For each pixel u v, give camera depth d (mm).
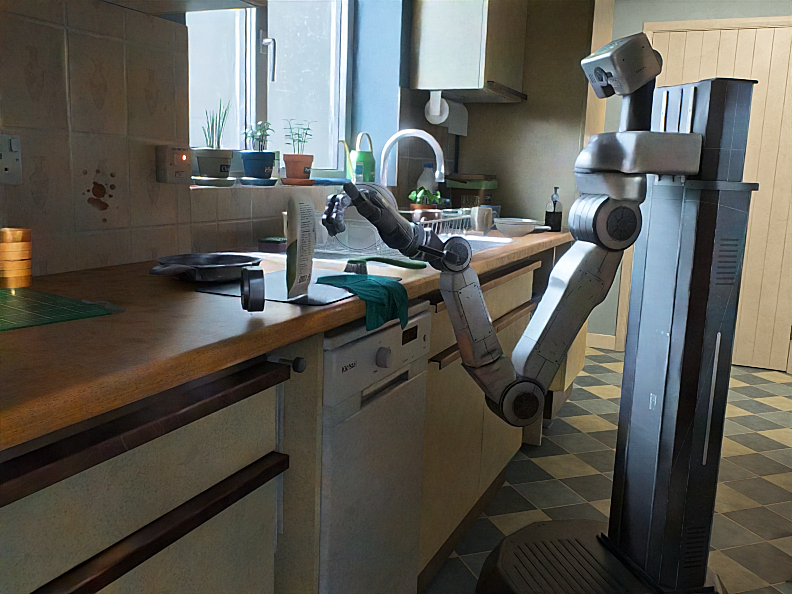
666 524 1525
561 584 1568
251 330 1004
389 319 1404
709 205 1405
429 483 1783
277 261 1727
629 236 1438
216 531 1004
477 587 1658
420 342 1584
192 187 1782
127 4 1478
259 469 1053
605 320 4825
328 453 1264
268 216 2058
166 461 895
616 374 4228
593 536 1786
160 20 1603
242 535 1063
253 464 1070
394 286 1418
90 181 1473
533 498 2571
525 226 2586
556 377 3338
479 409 2111
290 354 1242
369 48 2794
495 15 2763
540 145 3223
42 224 1380
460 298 1387
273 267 1624
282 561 1311
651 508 1571
